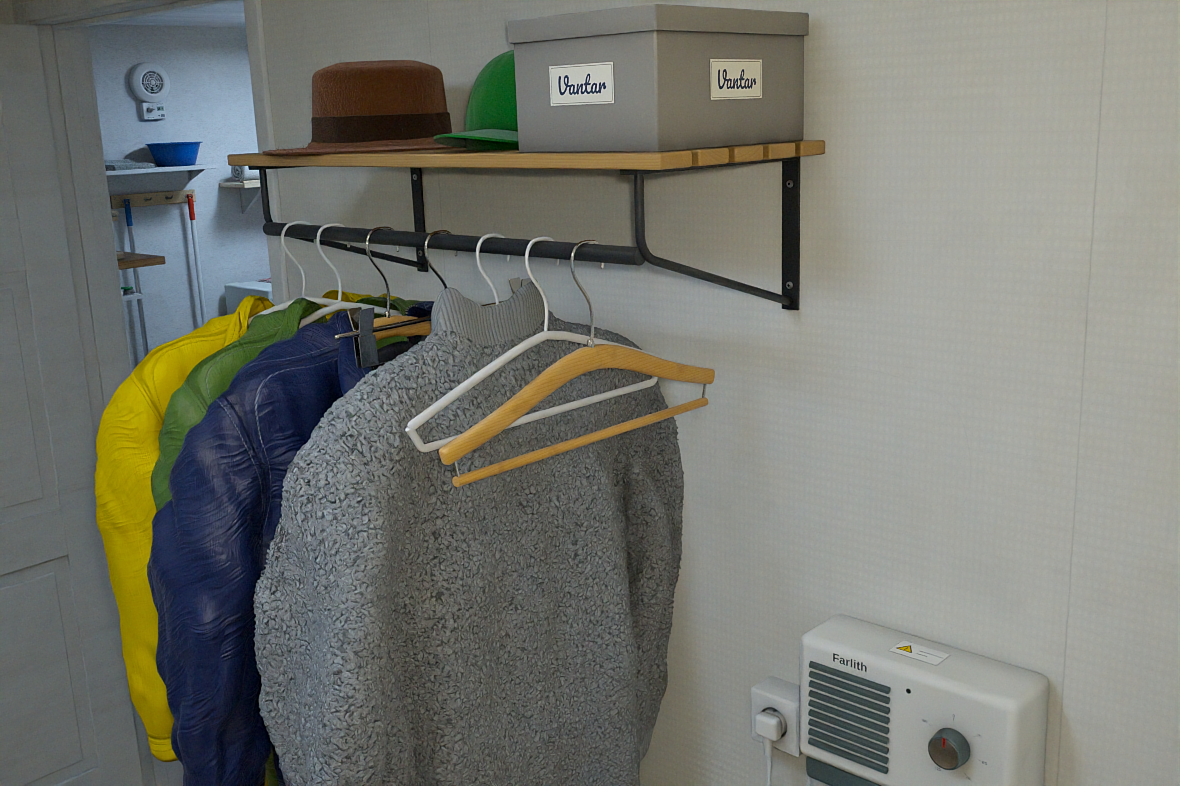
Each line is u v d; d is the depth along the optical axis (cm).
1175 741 120.2
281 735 130.9
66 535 287.1
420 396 127.0
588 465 144.4
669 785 173.2
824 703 138.5
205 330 157.5
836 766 139.3
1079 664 125.7
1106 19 111.3
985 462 128.6
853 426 139.3
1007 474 127.1
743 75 123.8
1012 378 124.6
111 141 537.8
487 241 134.8
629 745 152.8
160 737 164.5
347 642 120.2
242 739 142.9
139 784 310.9
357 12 188.0
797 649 151.7
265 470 138.3
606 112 119.1
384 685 124.0
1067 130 115.8
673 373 137.9
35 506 281.5
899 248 130.7
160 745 165.0
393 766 129.4
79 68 279.0
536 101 125.5
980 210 123.5
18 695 283.6
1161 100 109.4
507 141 135.1
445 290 130.9
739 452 152.0
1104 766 126.0
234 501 135.9
